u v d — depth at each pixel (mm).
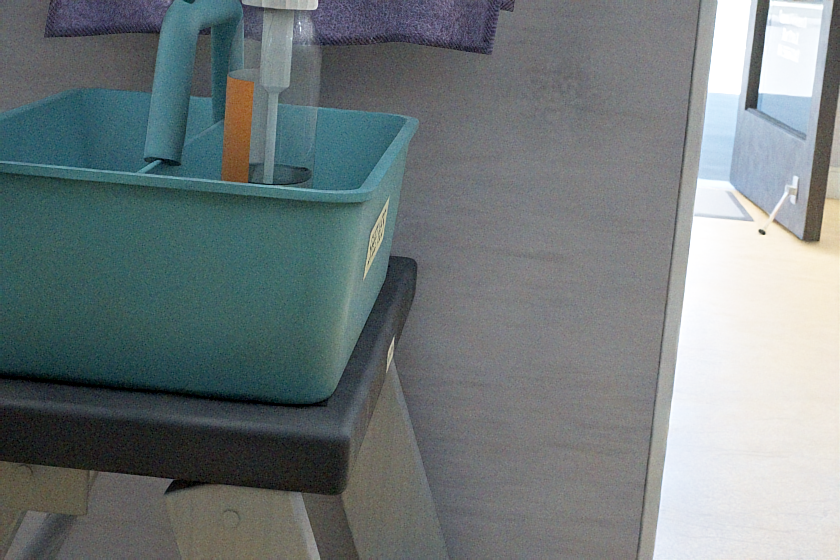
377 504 1143
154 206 751
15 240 760
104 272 761
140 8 1045
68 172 745
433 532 1144
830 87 4137
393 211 988
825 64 4126
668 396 1156
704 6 1103
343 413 772
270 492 756
